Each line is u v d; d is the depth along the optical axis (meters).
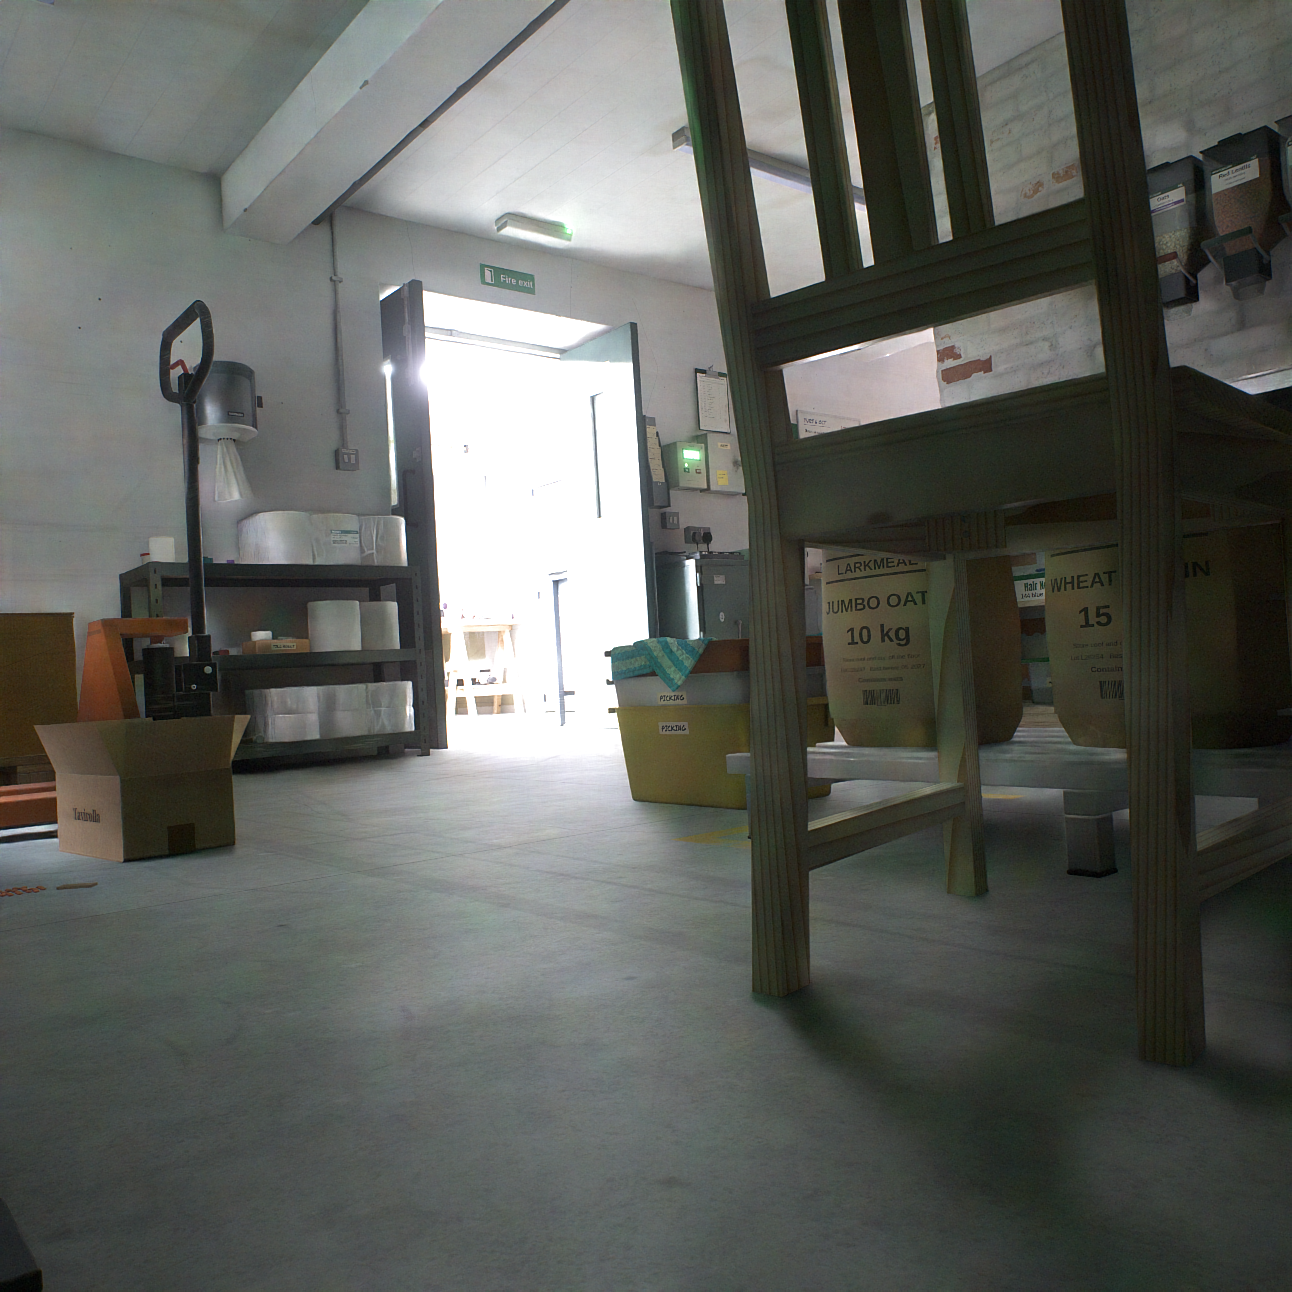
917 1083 0.687
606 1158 0.606
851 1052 0.748
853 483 0.876
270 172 3.913
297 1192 0.587
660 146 4.278
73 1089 0.767
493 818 2.171
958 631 1.218
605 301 5.479
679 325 5.779
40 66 3.501
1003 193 3.840
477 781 3.026
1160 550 0.718
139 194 4.121
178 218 4.205
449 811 2.338
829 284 0.860
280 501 4.392
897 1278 0.471
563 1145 0.626
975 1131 0.612
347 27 3.390
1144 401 0.726
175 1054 0.830
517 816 2.180
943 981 0.899
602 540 5.547
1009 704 1.656
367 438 4.641
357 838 1.995
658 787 2.247
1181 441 0.767
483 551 9.906
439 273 4.900
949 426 0.820
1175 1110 0.624
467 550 10.125
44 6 3.204
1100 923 1.058
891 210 0.821
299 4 3.266
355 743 4.117
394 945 1.142
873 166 0.824
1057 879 1.273
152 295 4.130
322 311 4.547
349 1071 0.770
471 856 1.705
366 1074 0.762
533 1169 0.598
